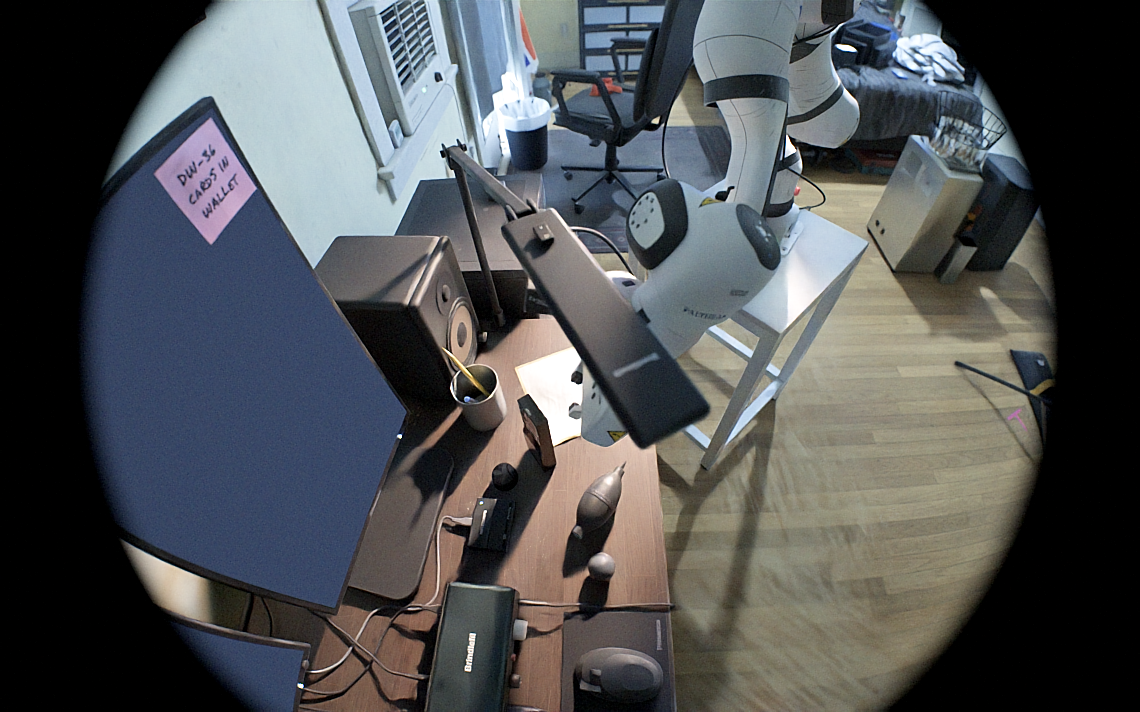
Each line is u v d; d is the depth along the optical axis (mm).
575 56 3856
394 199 1278
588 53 3422
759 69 422
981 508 1258
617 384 275
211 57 578
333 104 952
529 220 382
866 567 1203
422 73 1378
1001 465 1340
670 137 2922
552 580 611
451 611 549
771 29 403
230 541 361
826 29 579
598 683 500
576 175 2665
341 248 701
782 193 880
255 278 385
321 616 582
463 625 537
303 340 459
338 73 962
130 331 264
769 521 1323
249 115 689
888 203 1994
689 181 2555
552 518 668
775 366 1693
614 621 569
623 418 264
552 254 353
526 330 917
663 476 1443
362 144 1097
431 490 691
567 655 546
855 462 1419
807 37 585
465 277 891
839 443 1469
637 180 2591
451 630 534
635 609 580
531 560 630
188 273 312
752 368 978
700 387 1654
